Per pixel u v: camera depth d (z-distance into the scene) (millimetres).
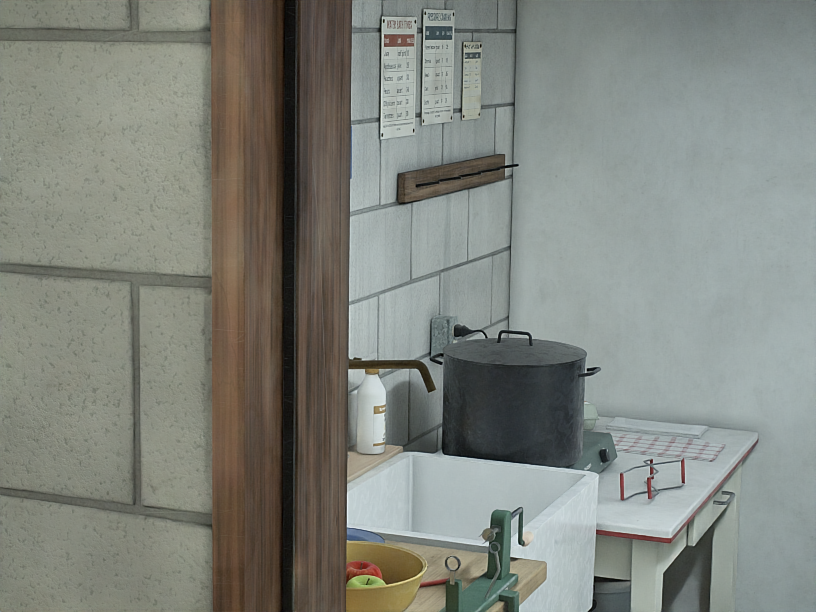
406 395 4285
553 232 4905
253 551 1478
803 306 4674
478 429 3930
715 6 4647
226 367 1442
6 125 1504
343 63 1577
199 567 1495
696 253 4762
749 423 4775
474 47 4543
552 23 4819
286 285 1488
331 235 1580
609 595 4459
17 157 1505
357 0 3832
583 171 4847
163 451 1492
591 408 4695
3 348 1538
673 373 4835
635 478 4235
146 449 1498
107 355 1499
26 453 1545
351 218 3889
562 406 3934
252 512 1470
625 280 4847
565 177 4869
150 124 1452
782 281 4686
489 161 4666
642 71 4745
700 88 4693
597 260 4869
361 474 3760
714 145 4701
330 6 1541
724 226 4723
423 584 3008
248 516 1464
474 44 4542
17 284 1523
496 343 4046
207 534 1487
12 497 1560
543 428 3916
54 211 1499
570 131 4845
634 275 4836
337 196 1586
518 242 4948
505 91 4816
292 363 1497
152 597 1517
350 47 1589
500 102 4784
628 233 4825
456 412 3971
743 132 4667
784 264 4677
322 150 1548
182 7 1424
